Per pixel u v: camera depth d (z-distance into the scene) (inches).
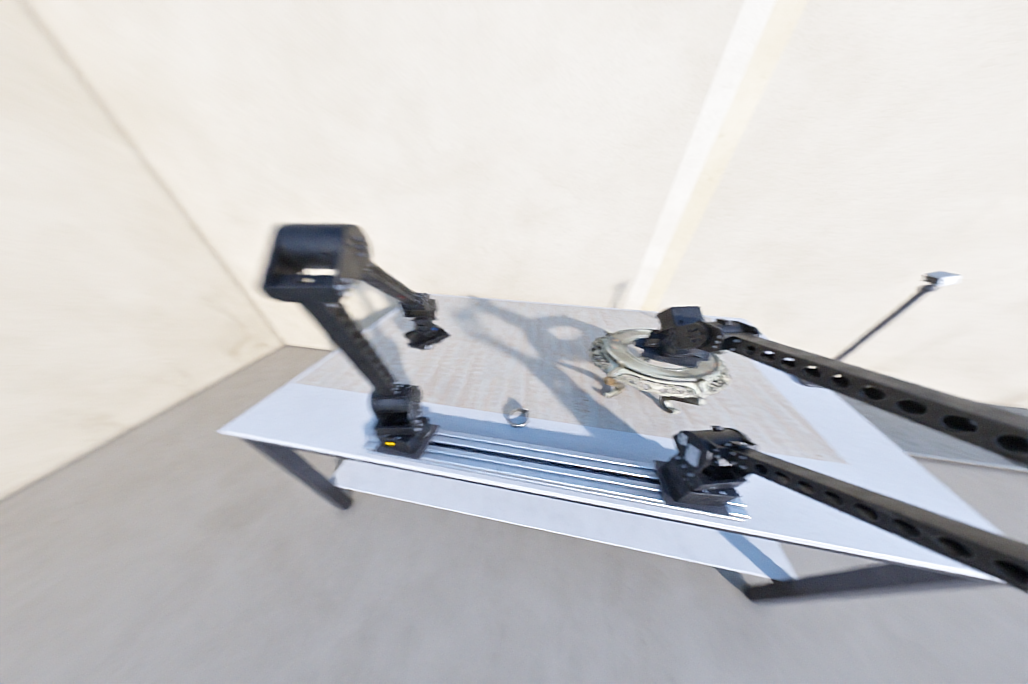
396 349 42.59
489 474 24.17
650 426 29.50
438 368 38.35
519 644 34.78
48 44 46.58
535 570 41.41
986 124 33.92
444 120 44.14
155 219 62.04
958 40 30.31
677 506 20.74
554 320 51.87
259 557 42.60
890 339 63.97
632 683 32.13
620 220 49.21
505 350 42.55
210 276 73.50
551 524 39.66
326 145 50.06
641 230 49.67
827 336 56.66
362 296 74.18
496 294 65.34
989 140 34.74
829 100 35.02
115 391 60.90
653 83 36.95
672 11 32.65
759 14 31.63
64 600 38.11
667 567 41.84
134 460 57.10
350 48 40.39
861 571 26.67
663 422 30.00
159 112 51.71
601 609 37.68
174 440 61.53
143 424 65.48
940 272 25.42
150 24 42.96
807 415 31.10
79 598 38.30
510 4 34.65
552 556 42.97
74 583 39.72
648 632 35.79
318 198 57.37
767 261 49.18
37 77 46.18
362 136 47.95
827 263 47.58
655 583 40.16
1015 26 29.09
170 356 68.66
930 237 42.47
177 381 70.83
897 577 24.12
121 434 62.88
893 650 34.55
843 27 31.15
